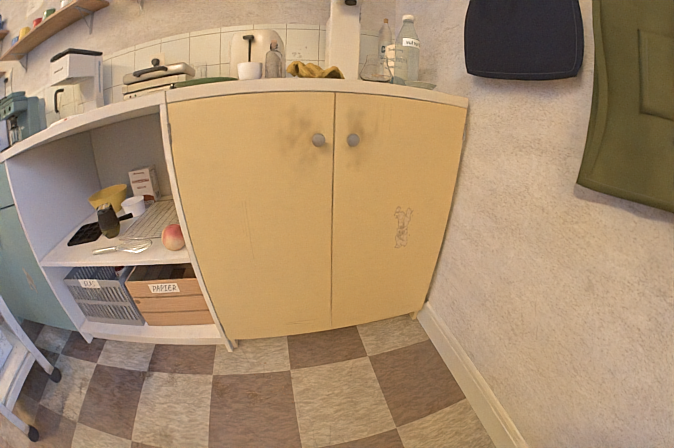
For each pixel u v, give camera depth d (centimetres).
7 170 25.0
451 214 77.7
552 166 39.1
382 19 92.0
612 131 21.8
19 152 27.2
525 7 30.0
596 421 19.2
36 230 41.4
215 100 44.9
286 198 59.4
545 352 39.3
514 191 50.9
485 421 52.4
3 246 30.4
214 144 49.1
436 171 66.8
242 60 59.9
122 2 52.6
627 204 22.5
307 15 84.7
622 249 23.7
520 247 50.0
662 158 12.9
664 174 13.0
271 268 67.3
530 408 39.0
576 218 34.3
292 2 80.1
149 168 86.4
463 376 67.1
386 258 76.3
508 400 47.3
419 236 75.9
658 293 14.8
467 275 70.6
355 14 72.0
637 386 13.4
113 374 54.8
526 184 47.0
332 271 73.1
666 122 10.7
